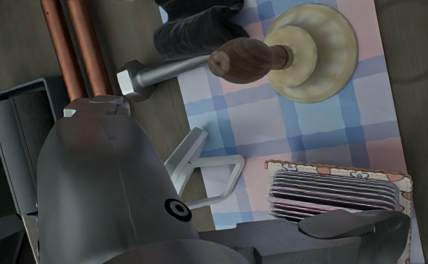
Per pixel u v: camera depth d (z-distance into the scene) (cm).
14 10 50.3
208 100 38.4
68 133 11.9
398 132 30.3
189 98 39.5
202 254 7.5
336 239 12.0
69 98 44.4
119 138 11.9
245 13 34.4
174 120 41.2
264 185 37.3
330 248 11.5
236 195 39.1
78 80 44.2
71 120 13.2
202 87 38.4
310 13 30.3
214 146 39.2
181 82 39.5
